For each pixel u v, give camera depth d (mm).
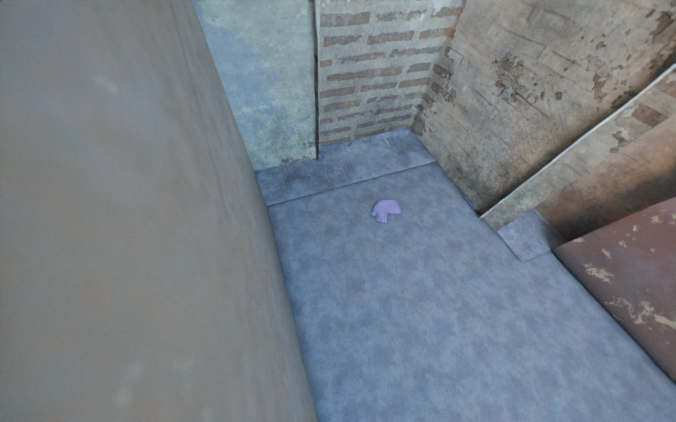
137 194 98
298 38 784
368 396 720
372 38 938
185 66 247
